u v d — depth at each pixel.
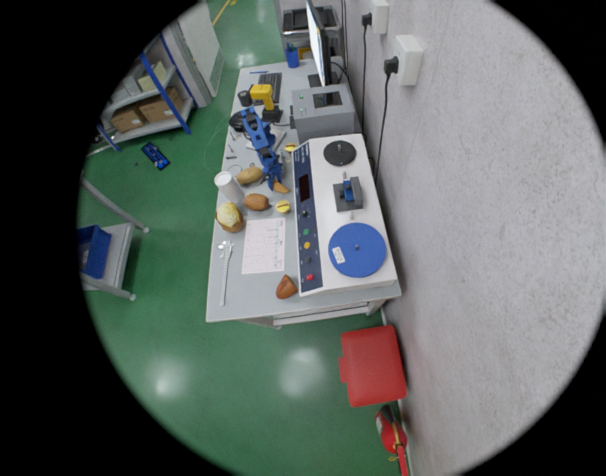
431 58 0.445
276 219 0.893
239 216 0.840
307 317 1.271
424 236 0.637
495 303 0.362
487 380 0.395
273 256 0.827
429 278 0.640
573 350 0.212
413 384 0.934
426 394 0.769
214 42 2.501
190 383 1.259
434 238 0.574
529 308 0.287
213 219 1.756
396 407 1.216
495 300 0.361
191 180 1.931
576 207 0.206
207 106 2.388
